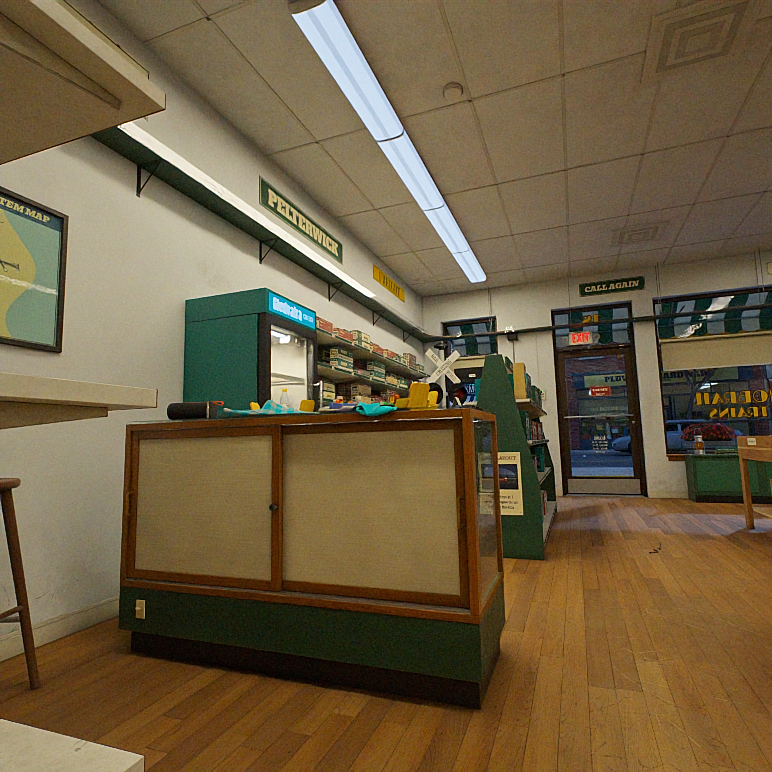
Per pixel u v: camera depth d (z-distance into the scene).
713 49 3.006
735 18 2.796
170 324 2.932
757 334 6.418
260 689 1.684
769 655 1.854
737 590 2.625
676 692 1.601
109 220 2.585
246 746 1.369
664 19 2.795
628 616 2.281
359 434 1.750
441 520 1.613
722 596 2.534
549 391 7.195
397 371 6.323
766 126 3.814
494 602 1.764
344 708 1.550
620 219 5.367
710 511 5.319
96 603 2.372
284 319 3.010
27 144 0.652
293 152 3.983
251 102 3.394
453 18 2.762
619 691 1.614
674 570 3.037
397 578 1.647
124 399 0.510
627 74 3.224
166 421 2.855
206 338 2.961
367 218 5.185
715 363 6.578
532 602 2.503
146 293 2.780
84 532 2.344
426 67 3.116
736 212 5.277
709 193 4.844
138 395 0.526
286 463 1.845
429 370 7.887
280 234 3.771
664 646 1.949
